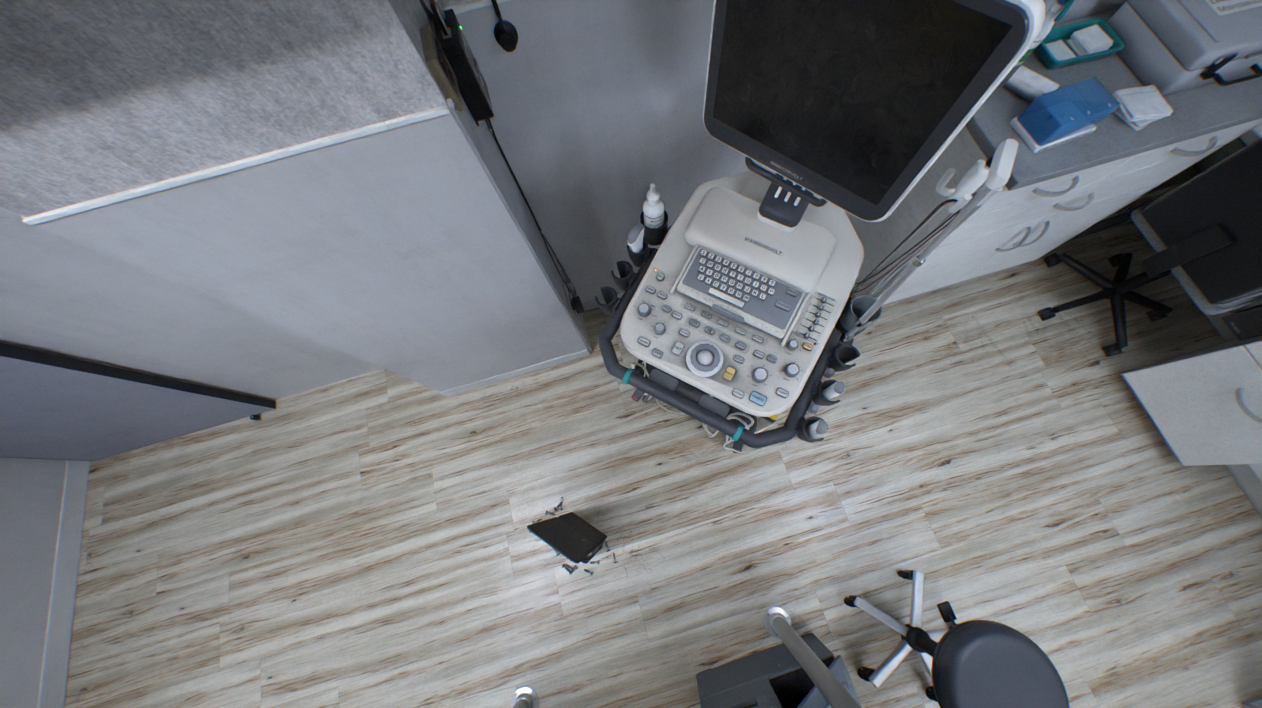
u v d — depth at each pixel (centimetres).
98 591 165.6
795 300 84.4
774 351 84.8
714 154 119.9
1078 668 142.6
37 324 107.3
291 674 153.9
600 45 82.3
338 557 164.8
